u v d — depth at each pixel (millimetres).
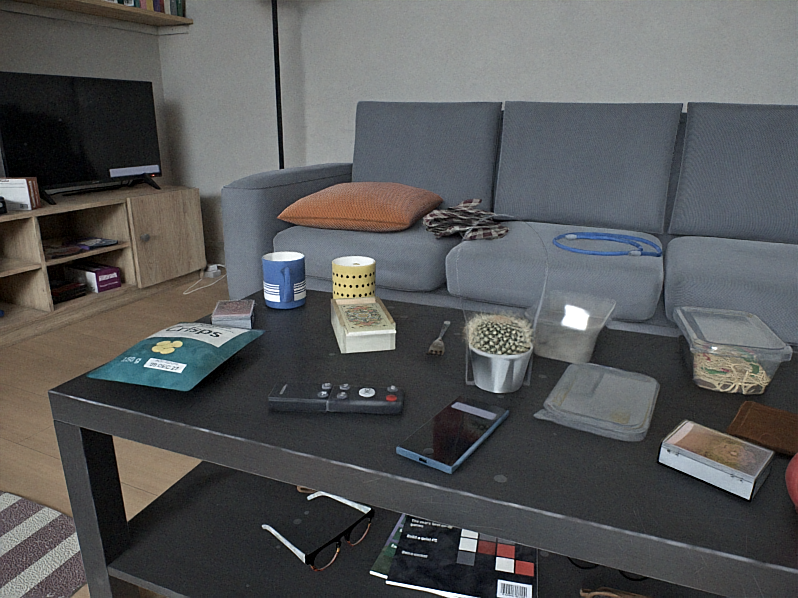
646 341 944
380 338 886
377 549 864
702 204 1702
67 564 996
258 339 932
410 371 822
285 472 634
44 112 2102
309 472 621
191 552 851
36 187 1997
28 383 1681
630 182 1771
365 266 1022
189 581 797
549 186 1872
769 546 487
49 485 1219
